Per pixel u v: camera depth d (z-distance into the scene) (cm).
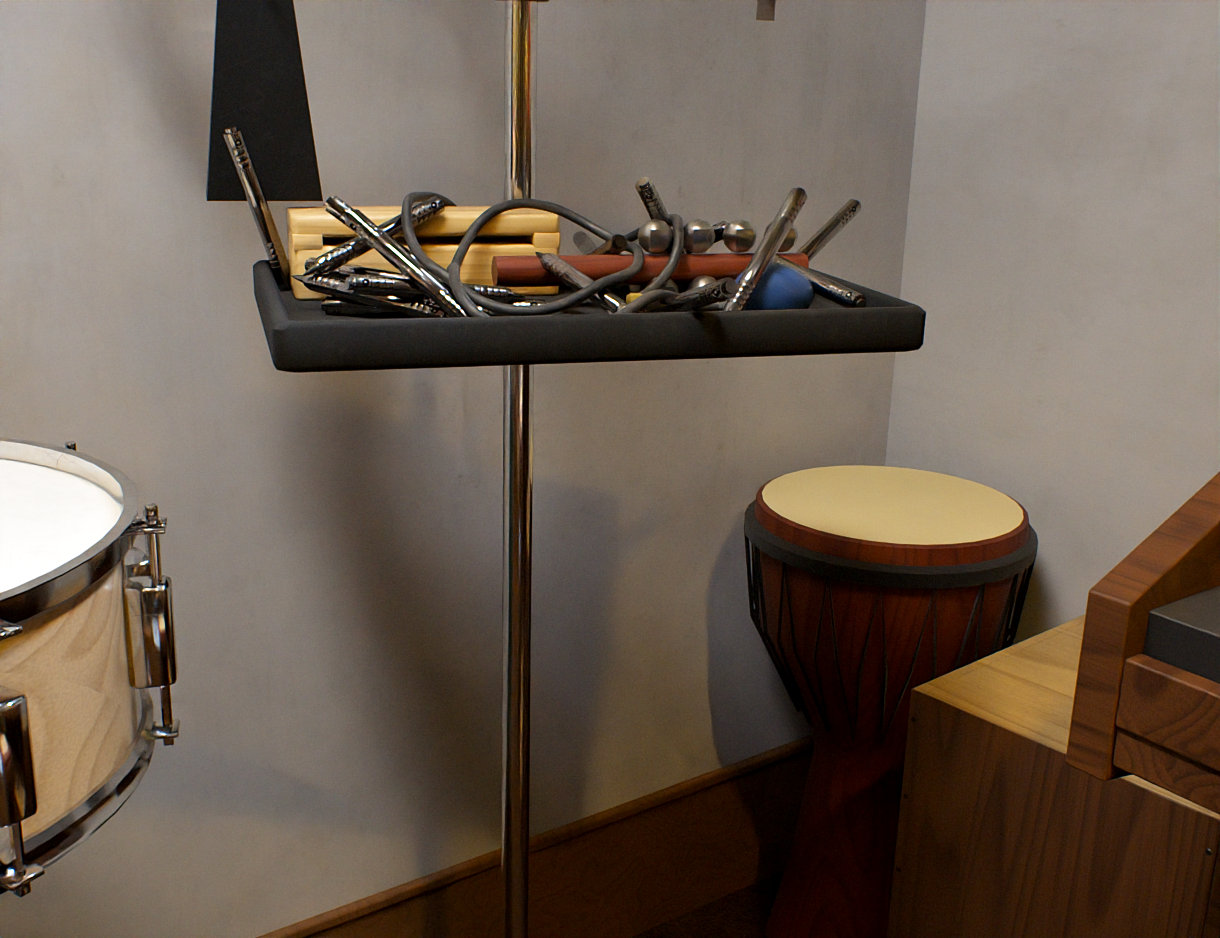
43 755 64.7
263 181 96.5
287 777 132.7
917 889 131.2
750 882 178.4
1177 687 75.7
